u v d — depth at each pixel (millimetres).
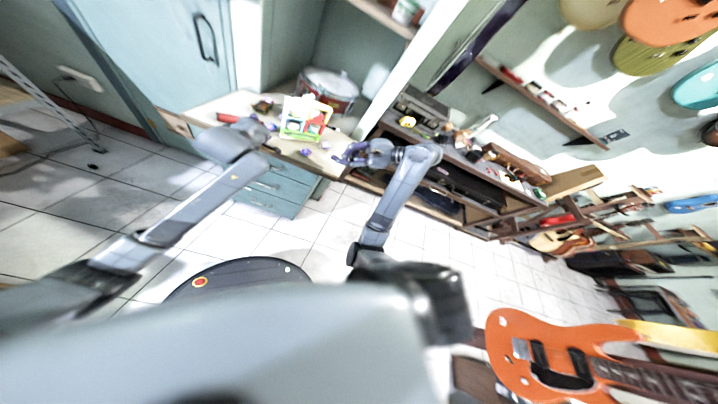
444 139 1175
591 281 2637
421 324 184
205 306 106
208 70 738
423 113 1166
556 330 641
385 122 1095
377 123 1100
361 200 1721
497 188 1743
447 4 457
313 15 781
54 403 73
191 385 88
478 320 1526
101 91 966
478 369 1120
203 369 92
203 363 93
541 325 678
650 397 521
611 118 1236
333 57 987
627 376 482
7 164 916
